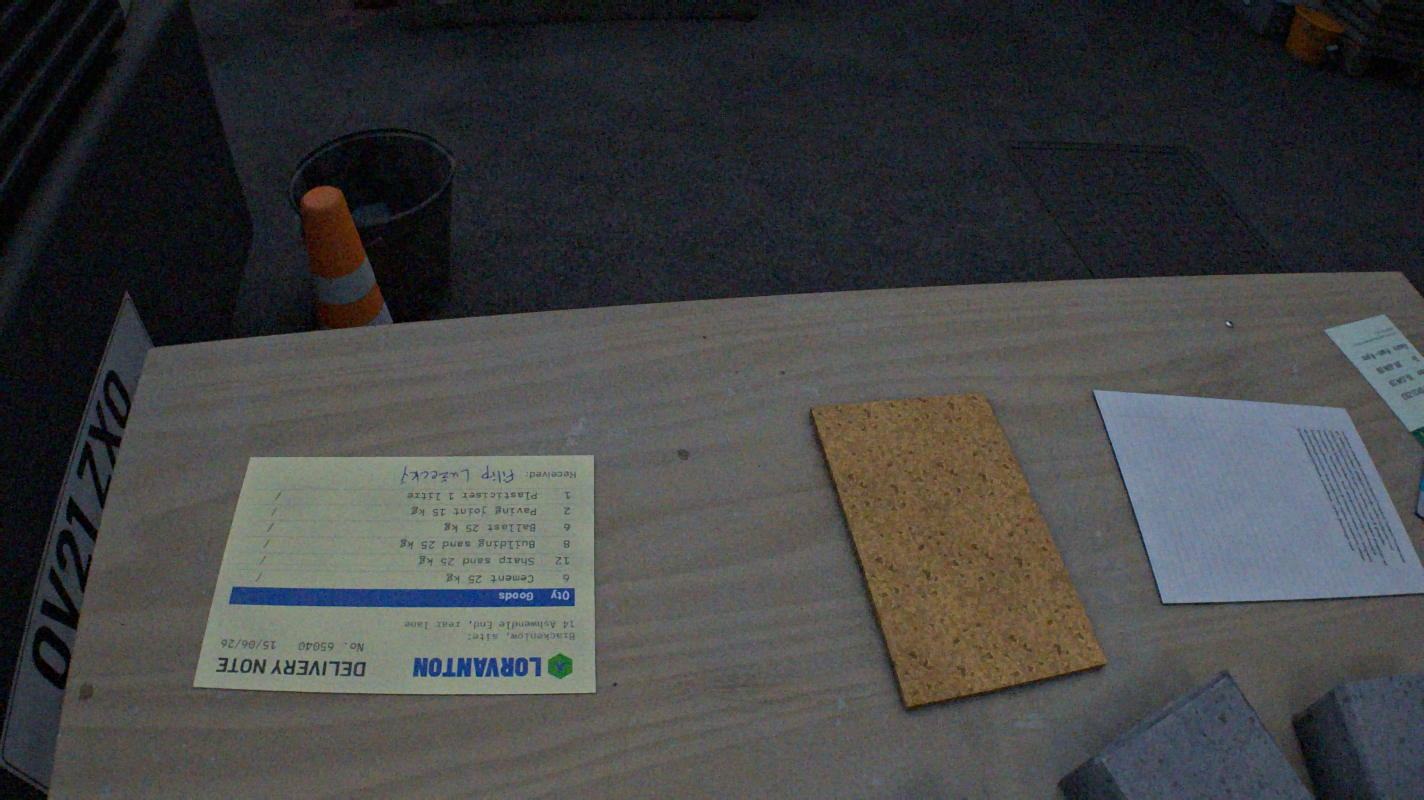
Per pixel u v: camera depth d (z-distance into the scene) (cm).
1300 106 271.1
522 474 50.6
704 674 43.7
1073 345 62.1
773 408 55.6
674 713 42.2
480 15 239.1
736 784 40.1
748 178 200.2
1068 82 252.3
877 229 192.1
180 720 38.8
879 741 42.1
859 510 50.4
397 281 153.1
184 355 54.1
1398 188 243.5
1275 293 69.5
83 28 73.8
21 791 54.4
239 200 124.1
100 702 38.6
